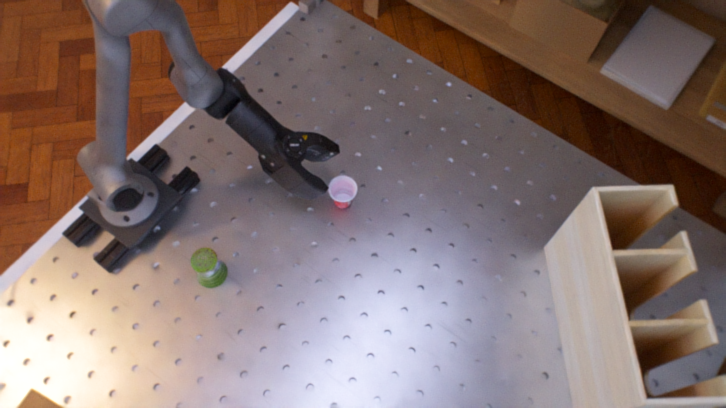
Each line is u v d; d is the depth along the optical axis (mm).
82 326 1063
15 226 2034
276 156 1056
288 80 1292
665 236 1149
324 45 1333
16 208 2062
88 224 1112
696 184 2132
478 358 1047
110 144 946
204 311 1077
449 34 2405
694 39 2124
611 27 2171
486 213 1165
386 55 1323
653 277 963
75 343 1050
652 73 2059
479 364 1055
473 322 1074
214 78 961
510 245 1137
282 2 2465
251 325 1067
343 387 1024
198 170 1197
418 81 1295
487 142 1232
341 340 1057
